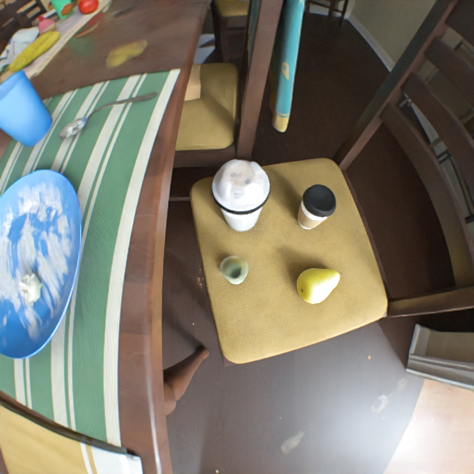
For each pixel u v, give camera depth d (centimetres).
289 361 83.9
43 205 18.2
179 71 24.1
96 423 13.2
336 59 141.0
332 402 78.6
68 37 32.5
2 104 13.1
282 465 70.2
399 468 65.4
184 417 76.5
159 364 16.9
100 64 26.1
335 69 136.0
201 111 58.6
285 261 47.0
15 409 12.4
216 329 44.3
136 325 15.9
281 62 38.8
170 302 89.8
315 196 39.4
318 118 118.5
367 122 41.7
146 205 18.6
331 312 44.2
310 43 147.7
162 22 30.1
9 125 15.9
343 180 53.2
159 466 12.7
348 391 79.8
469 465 57.7
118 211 18.3
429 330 78.3
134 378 14.7
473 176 24.0
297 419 76.8
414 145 34.0
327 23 140.6
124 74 24.6
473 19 11.4
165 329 86.7
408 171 110.4
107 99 22.8
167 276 92.7
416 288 91.9
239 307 44.4
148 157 19.9
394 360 82.9
